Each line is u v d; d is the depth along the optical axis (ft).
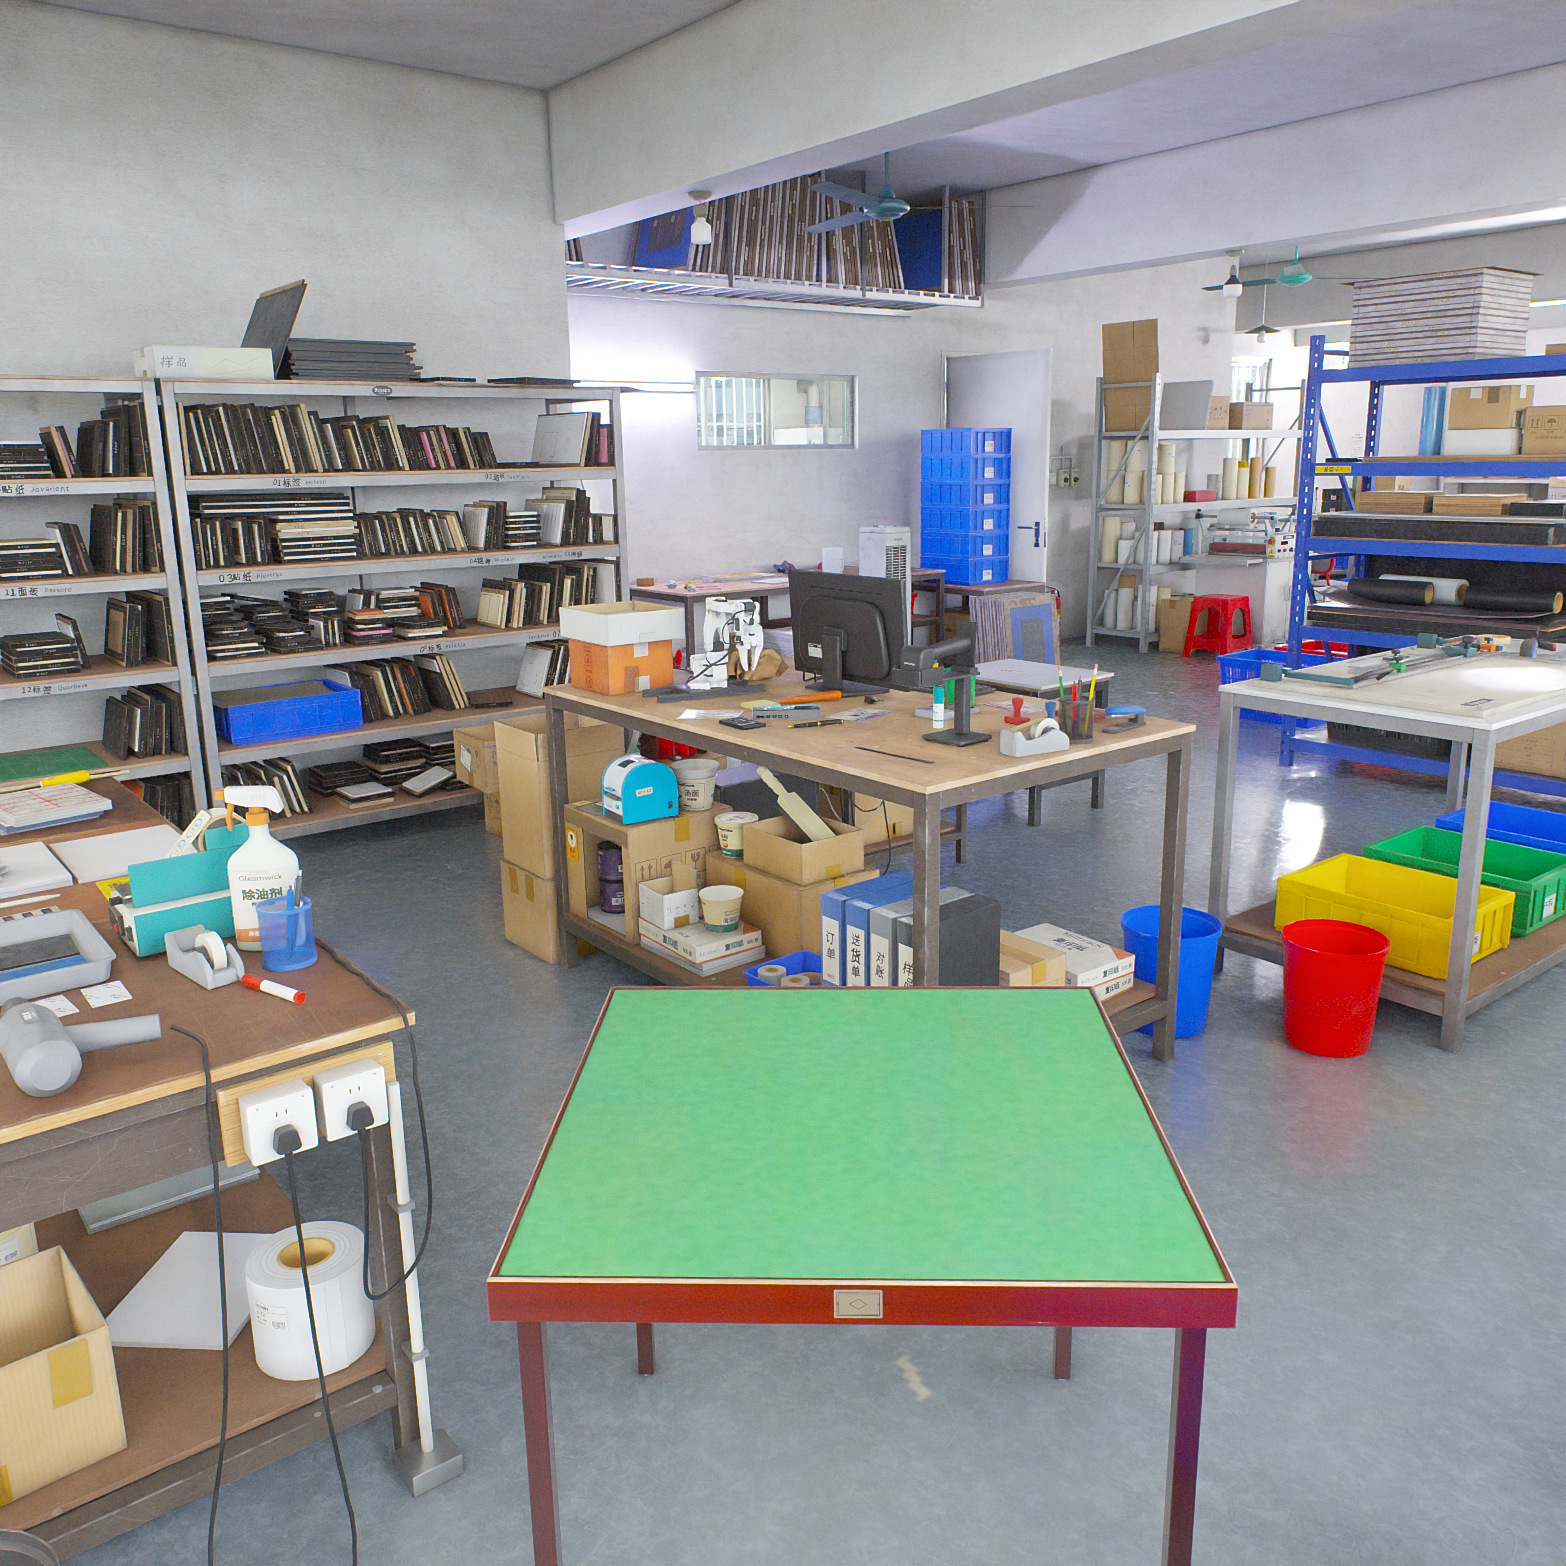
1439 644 13.654
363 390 16.074
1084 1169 5.076
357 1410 6.446
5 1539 5.104
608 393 18.165
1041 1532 6.184
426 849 17.237
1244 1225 8.595
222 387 15.072
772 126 15.756
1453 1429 6.785
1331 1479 6.471
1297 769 20.690
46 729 16.901
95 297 16.401
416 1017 12.034
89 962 6.469
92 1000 6.326
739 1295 4.426
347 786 17.663
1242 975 12.662
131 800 10.123
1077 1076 5.830
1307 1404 6.980
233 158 17.098
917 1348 7.470
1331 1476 6.490
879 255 26.202
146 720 15.436
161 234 16.734
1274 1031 11.438
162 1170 5.779
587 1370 7.337
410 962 13.358
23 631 16.547
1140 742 9.880
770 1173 5.086
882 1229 4.706
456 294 19.256
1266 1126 9.842
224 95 16.905
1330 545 19.672
